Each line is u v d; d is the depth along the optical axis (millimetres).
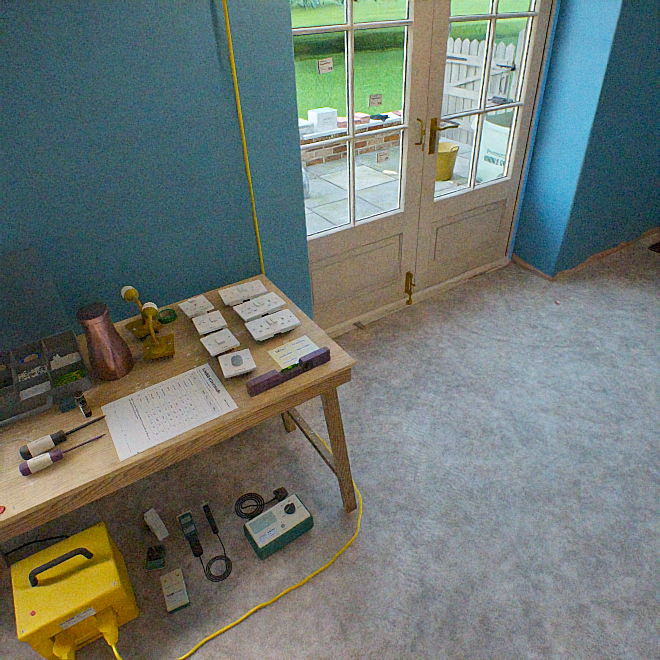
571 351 2534
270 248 1781
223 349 1322
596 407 2202
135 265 1529
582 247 3091
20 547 1727
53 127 1219
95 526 1548
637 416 2145
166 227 1524
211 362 1337
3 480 1031
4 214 1255
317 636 1469
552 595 1536
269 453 2064
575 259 3118
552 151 2761
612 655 1381
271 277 1849
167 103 1342
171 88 1328
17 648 1451
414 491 1884
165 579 1596
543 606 1510
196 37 1297
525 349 2563
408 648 1431
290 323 1408
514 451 2020
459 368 2461
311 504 1855
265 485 1933
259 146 1558
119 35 1197
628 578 1564
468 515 1789
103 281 1497
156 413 1183
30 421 1175
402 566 1642
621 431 2079
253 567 1658
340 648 1439
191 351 1381
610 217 3103
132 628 1500
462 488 1885
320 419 2213
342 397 2324
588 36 2350
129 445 1102
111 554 1468
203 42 1313
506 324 2751
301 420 1919
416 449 2052
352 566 1649
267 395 1223
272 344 1393
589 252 3179
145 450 1091
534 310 2853
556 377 2377
